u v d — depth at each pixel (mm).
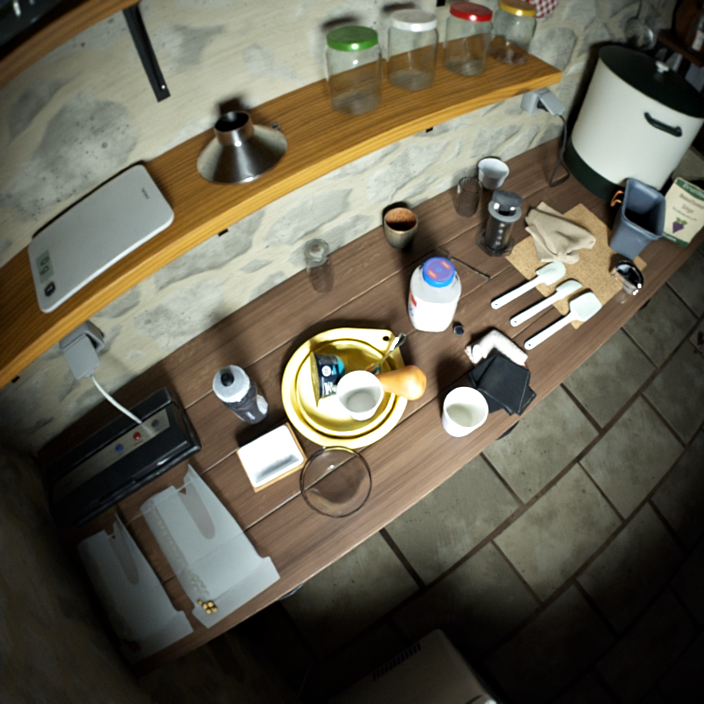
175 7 382
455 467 836
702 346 1867
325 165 540
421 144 925
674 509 1548
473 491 1635
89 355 668
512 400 874
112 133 478
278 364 937
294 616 1451
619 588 1432
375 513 804
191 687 825
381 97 595
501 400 870
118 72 411
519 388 883
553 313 975
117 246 462
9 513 642
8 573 531
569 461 1668
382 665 1328
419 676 1011
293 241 938
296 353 906
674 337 1892
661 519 1539
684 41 938
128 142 508
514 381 885
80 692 484
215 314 962
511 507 1601
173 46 431
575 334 951
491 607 1446
